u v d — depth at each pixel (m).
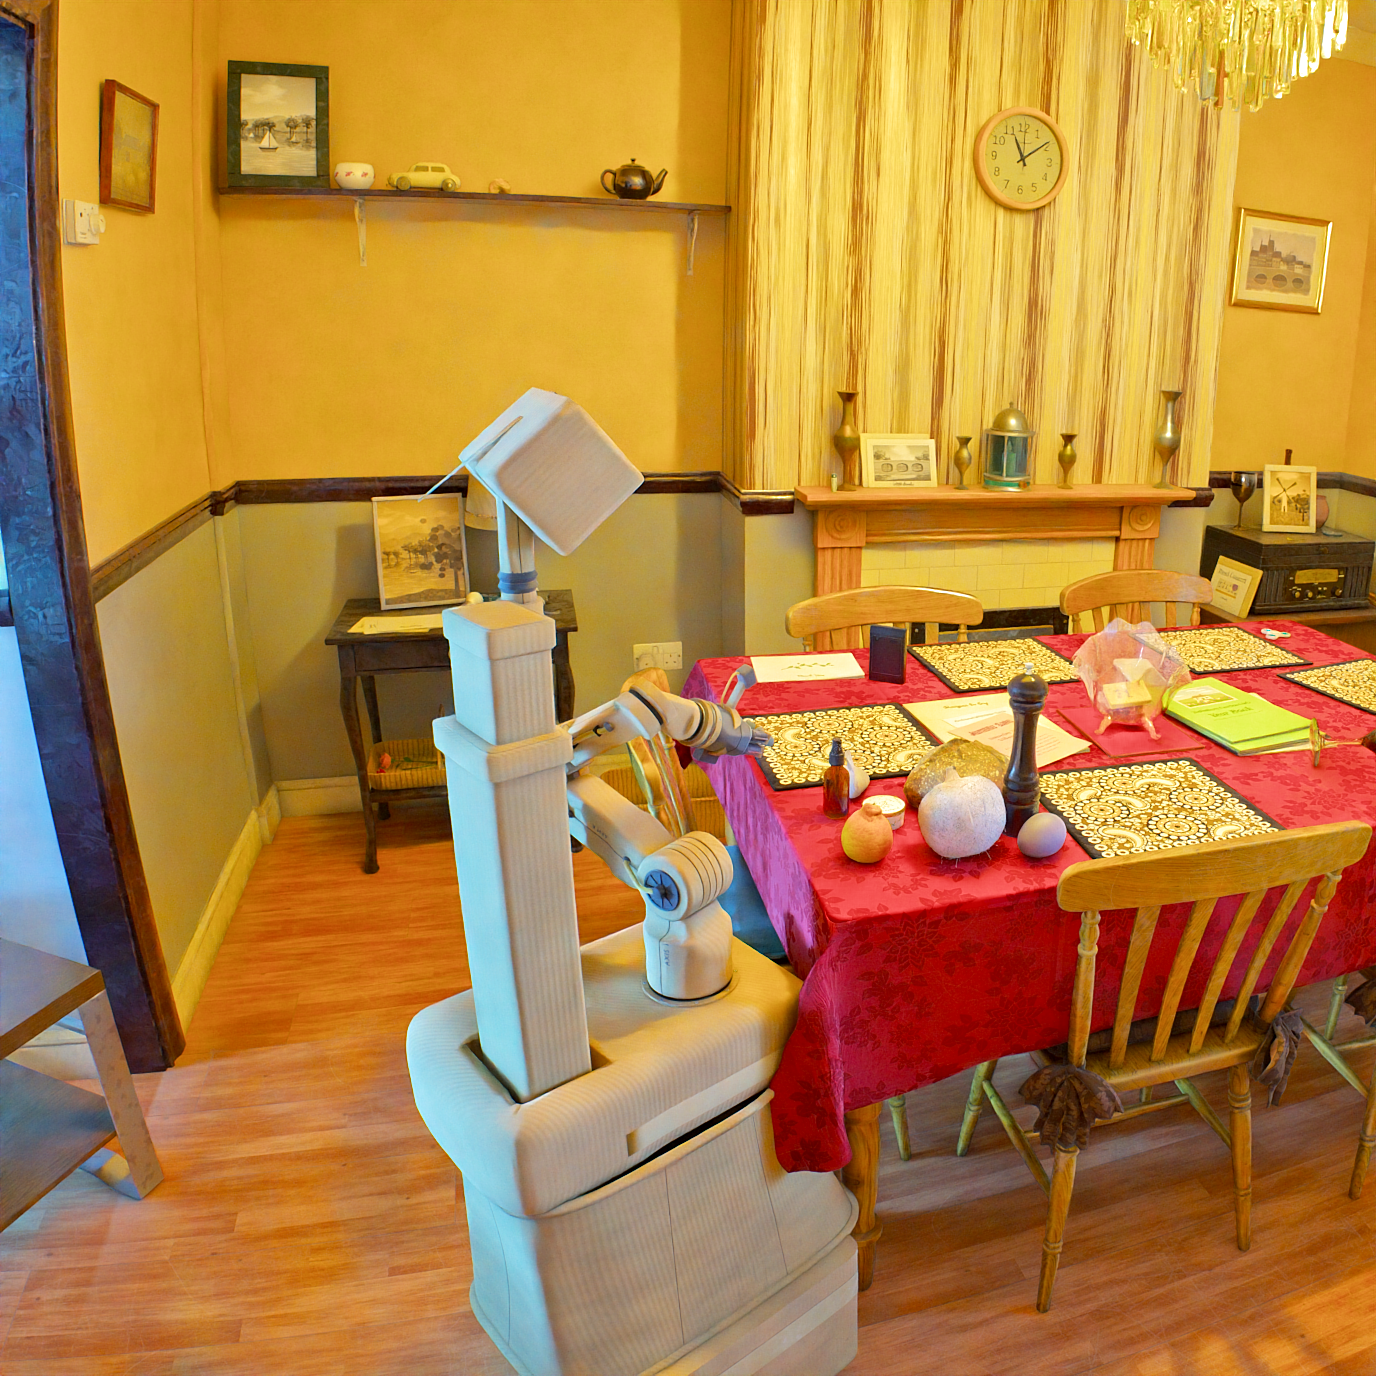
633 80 2.825
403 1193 1.669
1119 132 3.036
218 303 2.511
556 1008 1.098
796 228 2.752
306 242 2.601
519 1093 1.104
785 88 2.646
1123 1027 1.479
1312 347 3.953
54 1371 1.187
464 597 2.866
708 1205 1.242
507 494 1.073
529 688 1.019
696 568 3.255
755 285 2.749
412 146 2.646
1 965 1.432
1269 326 3.854
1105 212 3.084
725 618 3.272
